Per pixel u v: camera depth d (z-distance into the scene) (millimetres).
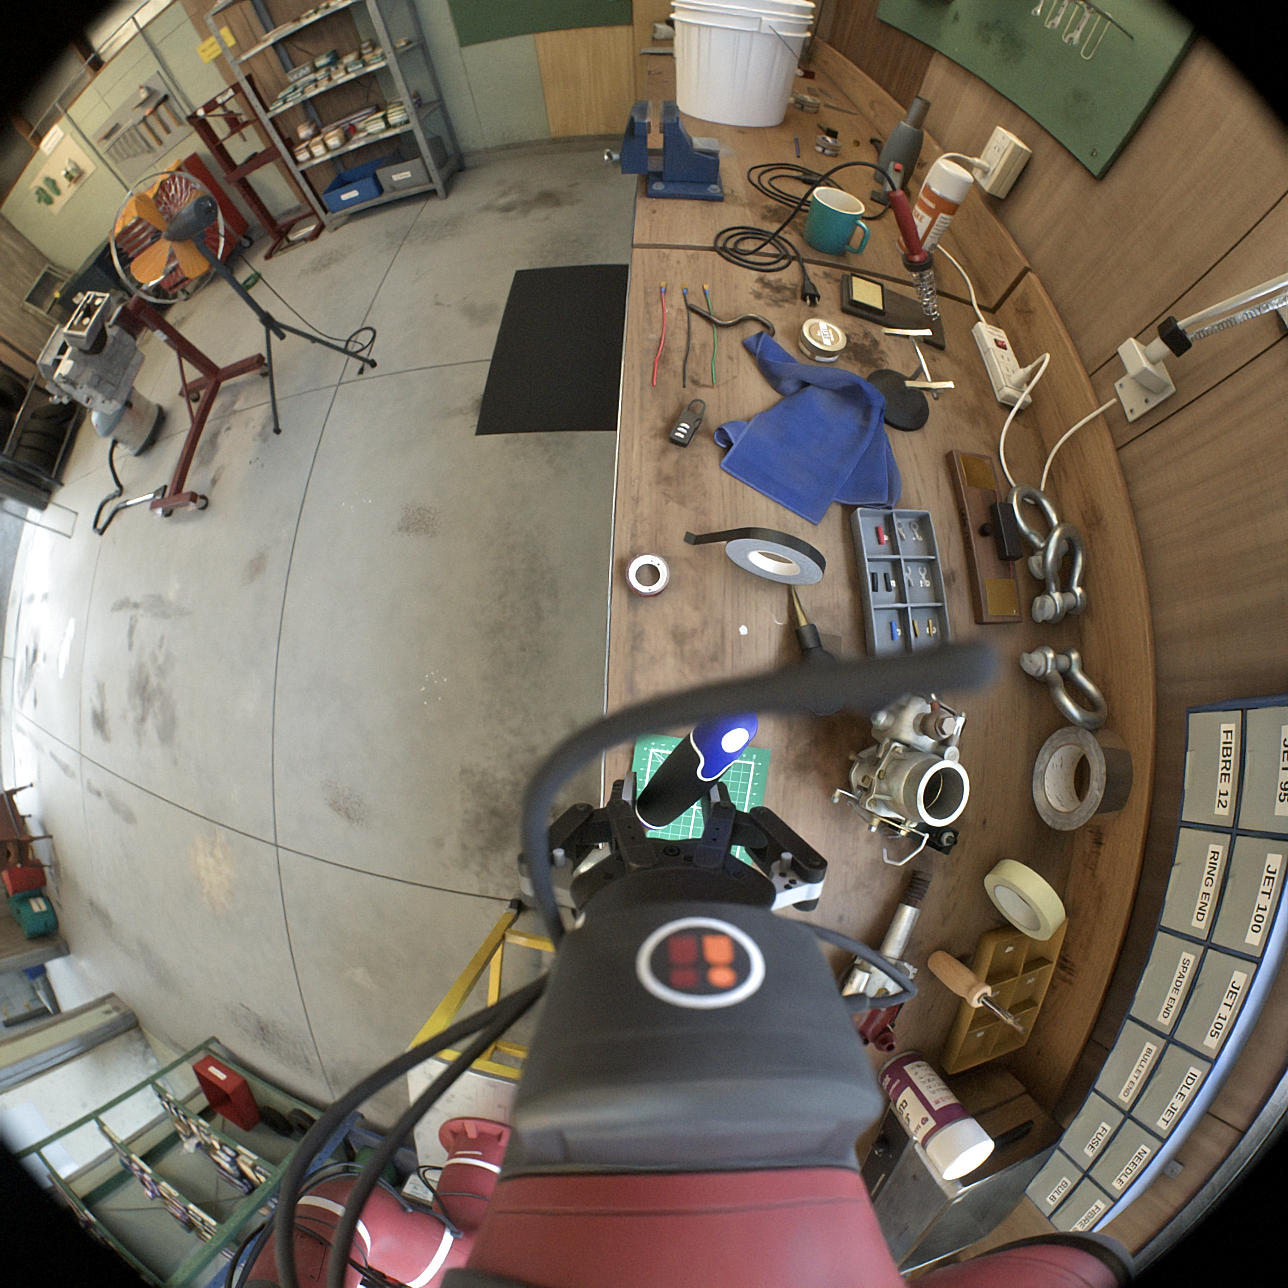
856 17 440
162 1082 858
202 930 1167
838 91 717
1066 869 398
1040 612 428
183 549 1438
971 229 508
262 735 1309
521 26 892
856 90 647
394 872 1239
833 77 721
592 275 1576
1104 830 354
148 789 1267
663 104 444
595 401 1468
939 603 439
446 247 1652
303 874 1231
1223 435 187
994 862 408
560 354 1505
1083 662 438
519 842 1256
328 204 1562
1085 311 348
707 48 438
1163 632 312
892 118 572
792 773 434
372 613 1370
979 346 513
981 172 392
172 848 1227
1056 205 306
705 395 500
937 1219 137
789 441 480
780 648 453
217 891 1204
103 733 1306
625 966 71
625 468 486
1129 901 277
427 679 1335
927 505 476
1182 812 190
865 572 445
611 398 1469
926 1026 374
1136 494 342
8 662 1388
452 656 1344
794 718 442
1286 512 121
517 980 1180
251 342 1622
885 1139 300
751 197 573
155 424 1484
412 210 1739
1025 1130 185
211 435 1530
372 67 788
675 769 235
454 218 1698
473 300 1574
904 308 514
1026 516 474
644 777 433
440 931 1207
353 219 1768
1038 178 309
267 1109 874
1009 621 435
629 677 451
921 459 486
